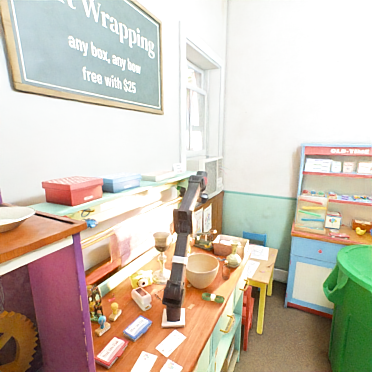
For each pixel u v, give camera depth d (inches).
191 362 29.11
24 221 18.22
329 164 79.40
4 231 16.91
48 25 31.85
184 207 38.12
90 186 30.83
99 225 43.98
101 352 29.69
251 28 88.90
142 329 33.30
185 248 37.03
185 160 71.19
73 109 36.66
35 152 32.17
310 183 89.27
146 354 30.09
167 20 56.65
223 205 109.15
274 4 84.05
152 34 51.65
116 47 42.81
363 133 79.74
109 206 40.47
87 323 20.85
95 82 39.48
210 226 95.86
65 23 33.90
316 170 81.76
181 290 35.19
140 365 28.64
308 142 87.88
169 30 57.82
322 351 69.50
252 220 104.17
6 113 28.70
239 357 67.29
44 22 31.37
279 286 100.05
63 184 28.34
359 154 74.70
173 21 58.99
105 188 36.70
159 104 56.81
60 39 33.45
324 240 75.19
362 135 79.97
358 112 79.22
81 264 19.60
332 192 84.35
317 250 77.09
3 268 14.38
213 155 98.92
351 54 77.09
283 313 84.42
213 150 98.47
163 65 57.08
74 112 36.87
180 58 62.97
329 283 61.20
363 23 74.38
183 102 66.41
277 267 103.20
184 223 38.32
